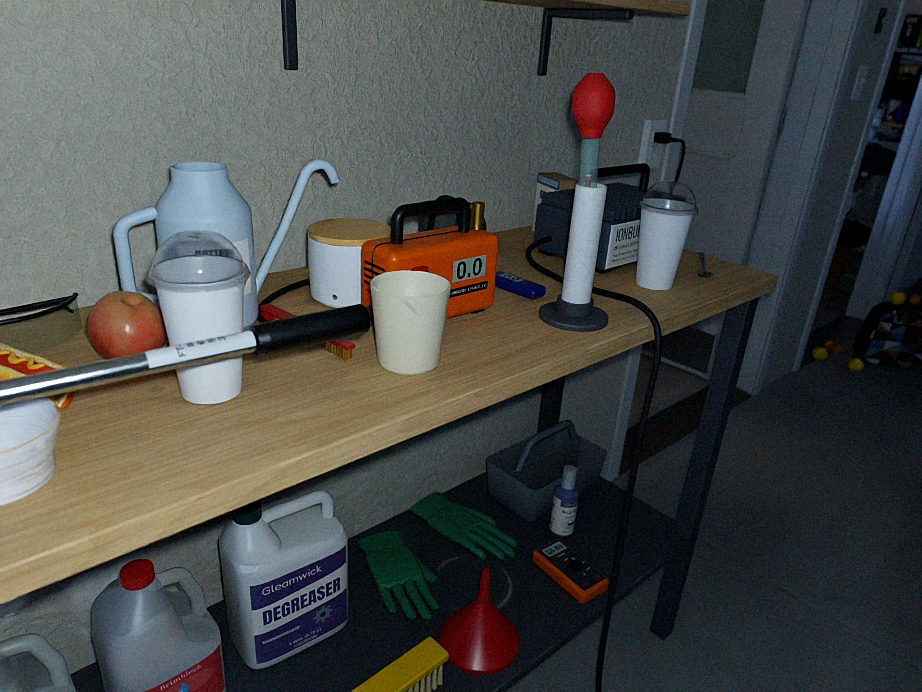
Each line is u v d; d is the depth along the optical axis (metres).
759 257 2.609
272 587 1.042
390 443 0.694
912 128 3.277
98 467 0.587
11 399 0.495
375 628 1.196
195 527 1.171
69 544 0.501
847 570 1.848
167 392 0.712
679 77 1.656
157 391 0.712
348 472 1.374
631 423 2.504
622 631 1.607
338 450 0.649
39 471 0.551
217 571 1.237
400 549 1.348
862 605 1.731
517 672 1.130
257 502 1.040
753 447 2.402
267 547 1.030
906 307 3.016
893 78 5.113
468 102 1.247
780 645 1.597
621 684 1.473
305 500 1.091
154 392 0.710
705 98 2.555
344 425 0.673
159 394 0.707
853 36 2.213
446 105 1.215
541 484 1.583
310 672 1.106
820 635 1.632
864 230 5.010
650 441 2.380
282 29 0.965
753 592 1.750
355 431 0.664
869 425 2.600
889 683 1.517
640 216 1.186
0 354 0.665
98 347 0.732
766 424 2.559
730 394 1.327
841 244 5.179
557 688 1.454
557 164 1.473
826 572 1.835
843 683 1.510
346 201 1.145
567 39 1.360
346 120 1.092
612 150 1.586
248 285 0.846
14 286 0.859
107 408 0.676
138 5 0.842
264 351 0.606
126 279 0.802
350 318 0.651
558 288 1.092
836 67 2.261
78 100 0.835
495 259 0.945
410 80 1.146
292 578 1.060
